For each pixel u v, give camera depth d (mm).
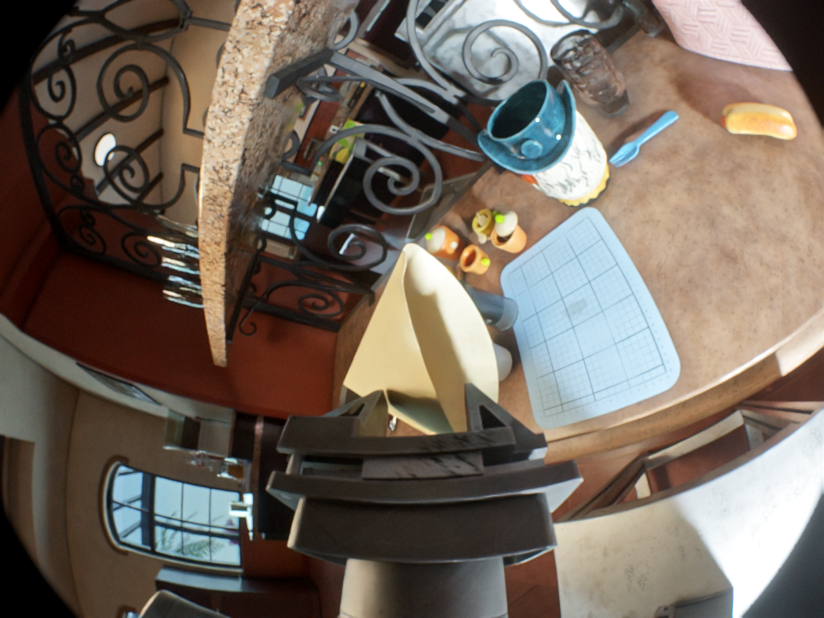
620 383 260
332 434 90
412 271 188
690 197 207
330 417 97
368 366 154
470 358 186
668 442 489
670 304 226
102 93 235
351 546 58
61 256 560
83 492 1146
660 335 229
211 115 177
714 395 198
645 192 269
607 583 149
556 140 265
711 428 331
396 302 124
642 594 106
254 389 992
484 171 636
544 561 637
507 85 640
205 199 260
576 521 227
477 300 394
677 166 221
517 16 405
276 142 382
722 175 160
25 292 344
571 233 374
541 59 372
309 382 1153
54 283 512
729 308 157
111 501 1435
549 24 400
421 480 72
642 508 169
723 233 167
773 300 105
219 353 665
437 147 579
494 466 78
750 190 125
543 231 428
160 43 1030
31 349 590
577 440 367
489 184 590
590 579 169
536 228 443
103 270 723
